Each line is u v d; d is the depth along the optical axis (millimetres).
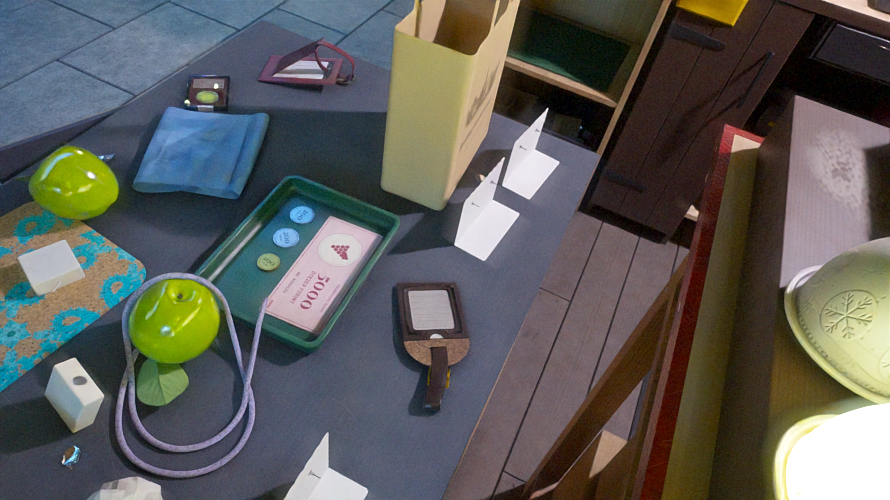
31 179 604
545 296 1846
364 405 562
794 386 378
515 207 772
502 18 654
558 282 1892
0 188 670
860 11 1380
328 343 600
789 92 1978
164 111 796
